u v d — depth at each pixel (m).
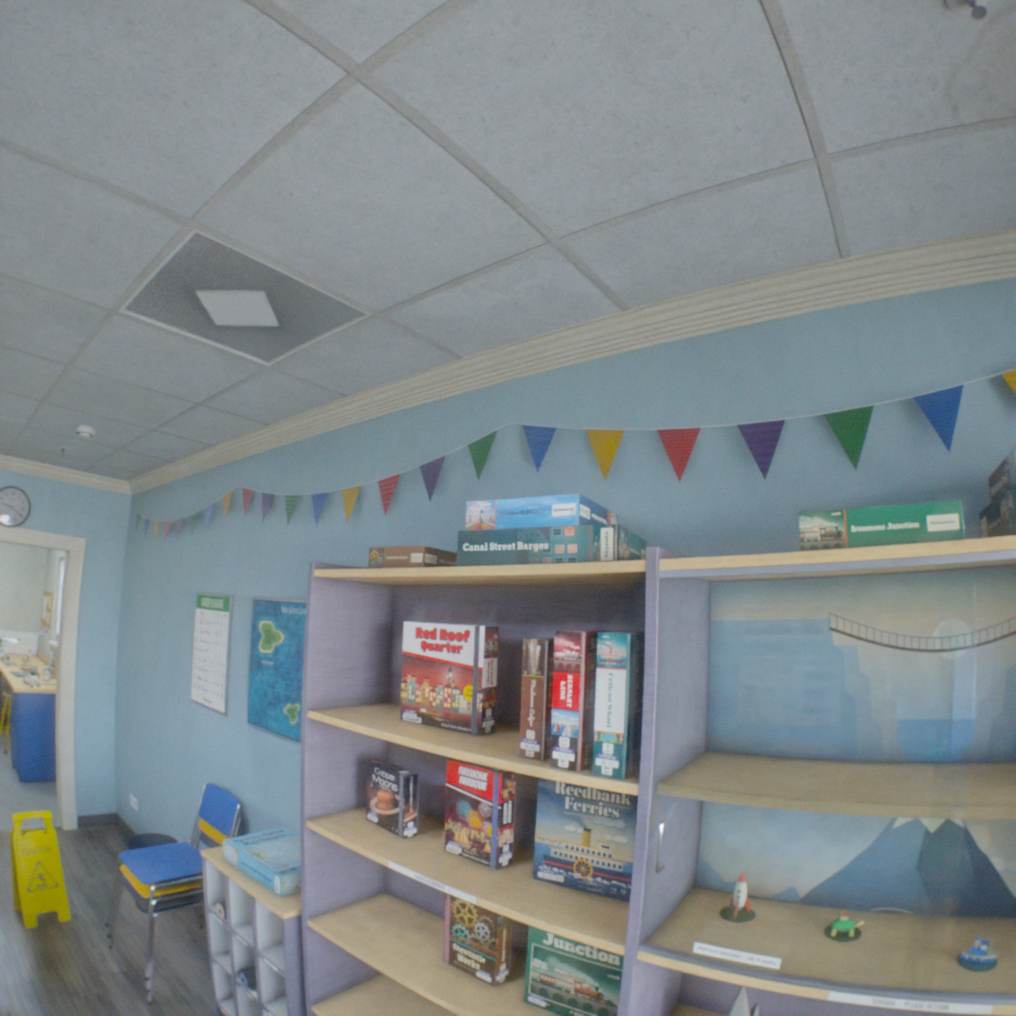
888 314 1.153
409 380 2.067
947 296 1.061
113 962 1.961
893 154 0.817
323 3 0.642
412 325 1.685
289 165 0.998
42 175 0.913
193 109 0.822
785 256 1.201
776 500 1.280
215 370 2.009
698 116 0.835
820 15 0.582
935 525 0.802
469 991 1.222
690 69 0.737
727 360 1.409
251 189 1.061
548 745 1.226
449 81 0.805
